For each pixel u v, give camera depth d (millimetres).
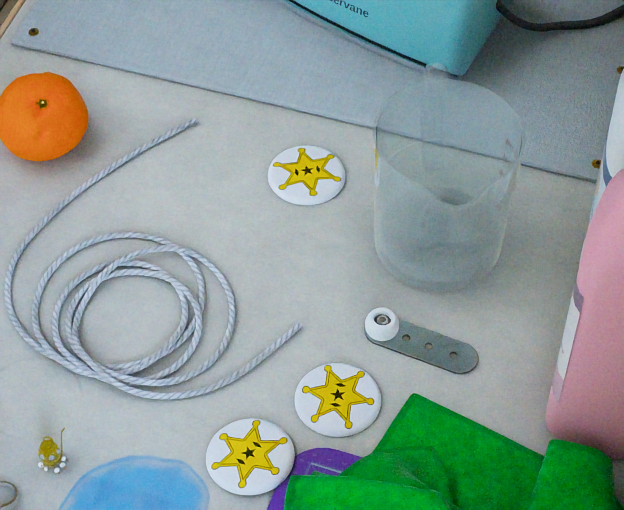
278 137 1159
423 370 1029
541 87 1188
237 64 1201
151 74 1195
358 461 976
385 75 1194
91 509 959
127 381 1012
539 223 1109
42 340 1031
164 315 1055
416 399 1011
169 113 1174
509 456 984
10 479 973
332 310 1059
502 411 1009
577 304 889
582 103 1178
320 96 1179
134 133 1161
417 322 1053
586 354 910
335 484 927
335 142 1156
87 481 973
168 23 1230
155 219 1108
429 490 927
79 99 1133
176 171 1137
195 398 1013
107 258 1086
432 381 1023
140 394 1009
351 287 1071
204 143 1155
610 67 1203
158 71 1195
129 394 1014
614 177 873
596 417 952
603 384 924
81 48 1211
